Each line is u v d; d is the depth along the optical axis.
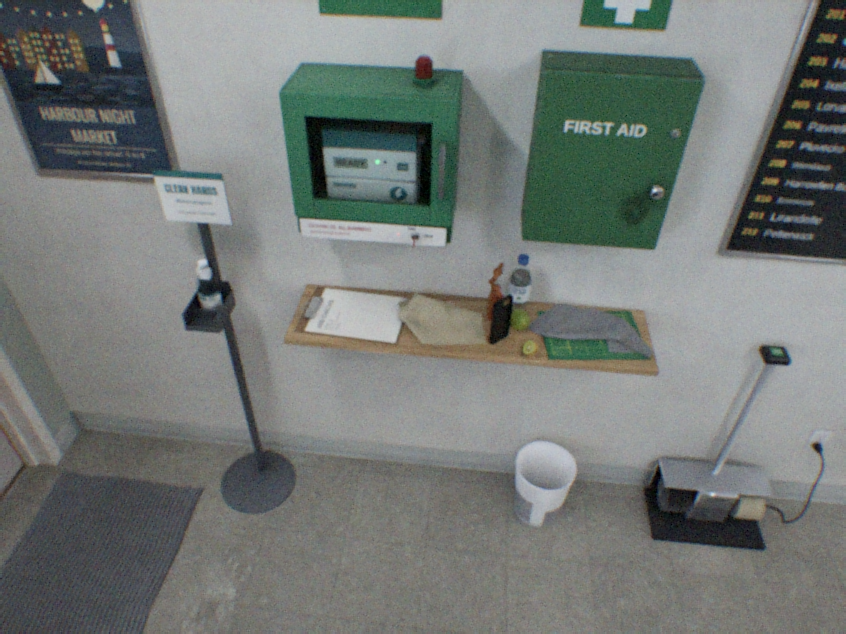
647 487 2.521
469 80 1.594
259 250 2.018
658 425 2.333
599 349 1.850
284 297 2.134
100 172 1.882
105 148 1.829
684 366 2.131
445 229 1.646
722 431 2.316
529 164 1.645
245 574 2.246
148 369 2.455
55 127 1.802
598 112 1.459
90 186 1.931
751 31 1.443
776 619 2.137
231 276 2.101
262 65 1.628
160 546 2.312
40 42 1.642
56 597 2.159
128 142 1.808
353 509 2.457
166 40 1.612
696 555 2.321
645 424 2.337
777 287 1.886
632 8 1.437
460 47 1.544
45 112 1.774
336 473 2.586
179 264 2.093
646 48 1.495
